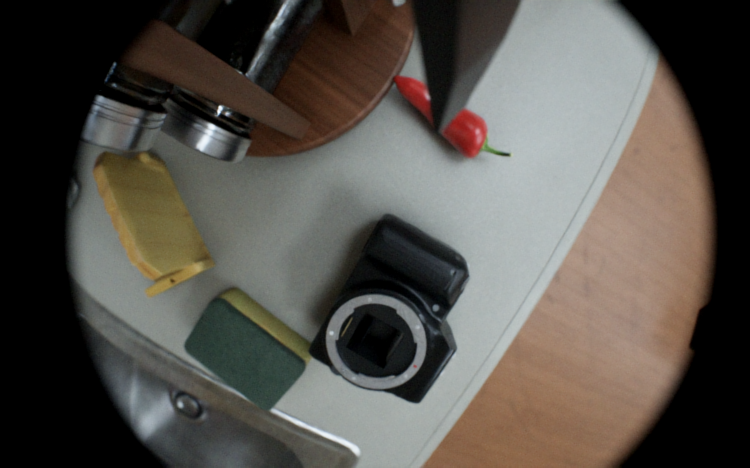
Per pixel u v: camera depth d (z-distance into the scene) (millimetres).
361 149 224
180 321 253
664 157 1065
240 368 224
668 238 1124
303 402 264
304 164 226
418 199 229
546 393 1261
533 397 1266
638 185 1089
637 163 1074
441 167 225
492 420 1291
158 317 253
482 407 1278
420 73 213
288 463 427
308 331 251
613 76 208
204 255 232
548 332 1207
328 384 260
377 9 188
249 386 227
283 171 228
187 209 235
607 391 1258
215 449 487
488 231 232
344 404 263
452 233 233
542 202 227
